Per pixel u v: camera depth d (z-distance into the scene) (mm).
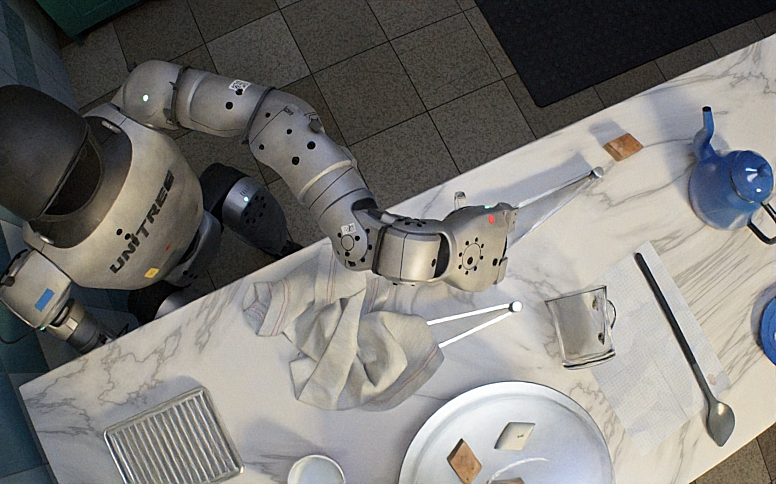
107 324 1419
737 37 1930
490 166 910
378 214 616
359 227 611
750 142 918
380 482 847
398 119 1879
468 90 1892
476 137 1871
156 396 864
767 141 918
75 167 636
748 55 941
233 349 874
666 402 860
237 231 1176
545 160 911
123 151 699
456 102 1887
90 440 853
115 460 830
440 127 1875
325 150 631
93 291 1421
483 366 870
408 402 863
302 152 633
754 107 927
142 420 840
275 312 856
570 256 891
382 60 1907
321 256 885
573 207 901
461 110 1883
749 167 781
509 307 871
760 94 930
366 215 614
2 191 513
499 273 716
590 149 914
